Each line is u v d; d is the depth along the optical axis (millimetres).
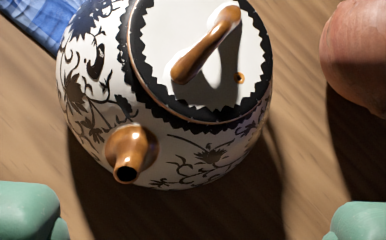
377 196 381
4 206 99
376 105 347
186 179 298
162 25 276
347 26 341
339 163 376
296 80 380
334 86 361
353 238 101
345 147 381
